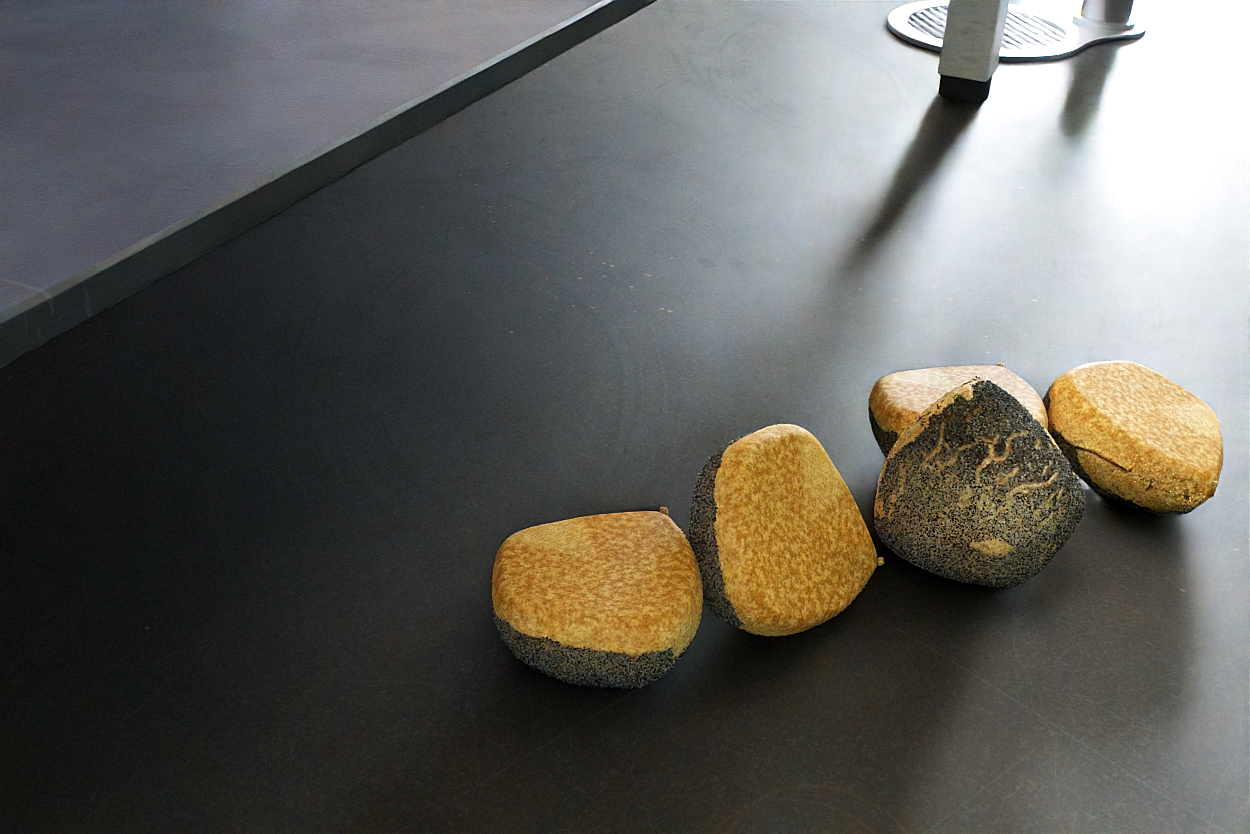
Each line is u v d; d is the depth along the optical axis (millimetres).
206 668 524
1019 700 527
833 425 695
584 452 665
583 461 658
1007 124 1107
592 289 818
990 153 1047
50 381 702
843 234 903
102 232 317
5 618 544
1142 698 530
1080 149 1063
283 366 725
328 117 390
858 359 756
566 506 625
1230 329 806
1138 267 877
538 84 1147
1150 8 1446
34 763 479
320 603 560
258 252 844
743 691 525
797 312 803
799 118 1099
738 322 789
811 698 523
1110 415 618
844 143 1053
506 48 454
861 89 1170
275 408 688
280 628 546
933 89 1178
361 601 562
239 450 654
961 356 764
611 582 508
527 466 652
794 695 524
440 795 474
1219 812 481
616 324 781
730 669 535
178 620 547
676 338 769
